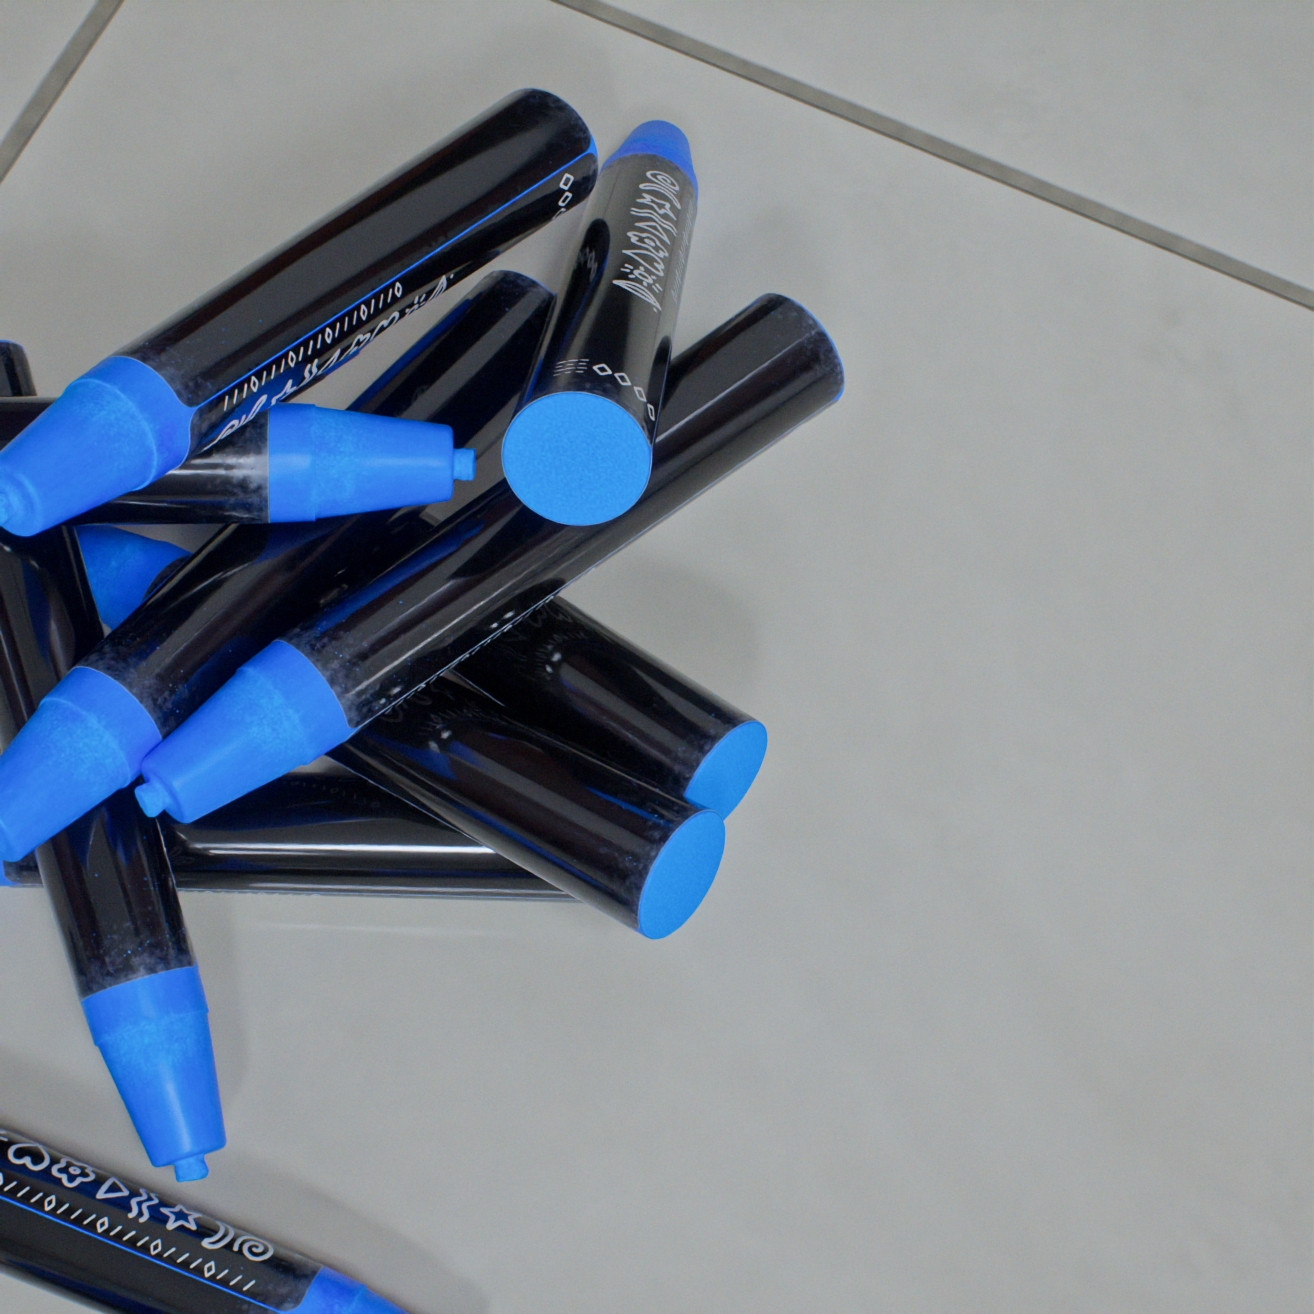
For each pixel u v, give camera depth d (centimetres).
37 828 32.4
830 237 41.0
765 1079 35.9
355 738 34.8
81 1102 35.3
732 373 35.8
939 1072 36.1
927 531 39.2
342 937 36.3
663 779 34.3
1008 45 42.5
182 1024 33.7
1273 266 41.2
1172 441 40.0
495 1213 35.0
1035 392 40.1
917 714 38.0
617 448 32.4
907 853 37.2
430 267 34.7
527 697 35.3
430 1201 35.0
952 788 37.6
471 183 35.4
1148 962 36.8
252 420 33.5
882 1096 35.9
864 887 37.0
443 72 41.7
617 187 37.9
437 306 40.1
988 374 40.2
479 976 36.2
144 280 40.0
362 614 33.7
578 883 33.5
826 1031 36.2
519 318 36.6
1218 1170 35.8
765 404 35.9
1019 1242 35.2
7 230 40.2
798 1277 34.9
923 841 37.3
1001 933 36.9
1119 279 41.0
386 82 41.6
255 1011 35.9
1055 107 42.1
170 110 41.2
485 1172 35.2
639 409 32.6
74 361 39.4
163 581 34.3
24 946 36.0
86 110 41.1
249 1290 33.0
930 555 39.0
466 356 36.1
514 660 35.3
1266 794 37.9
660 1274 34.8
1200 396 40.3
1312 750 38.2
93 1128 35.1
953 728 38.0
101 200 40.5
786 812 37.4
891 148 41.7
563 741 34.2
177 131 41.1
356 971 36.2
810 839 37.2
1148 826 37.6
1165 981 36.7
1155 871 37.3
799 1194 35.3
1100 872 37.3
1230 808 37.8
